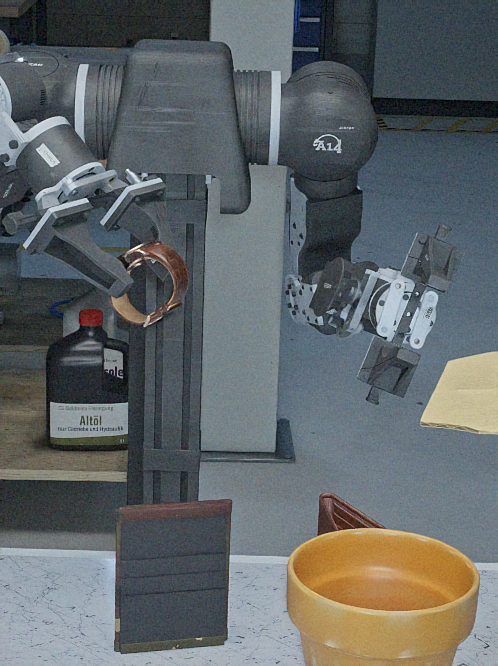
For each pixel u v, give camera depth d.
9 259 4.243
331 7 8.393
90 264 1.174
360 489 3.619
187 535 1.229
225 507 1.229
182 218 1.585
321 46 8.457
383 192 6.884
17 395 3.551
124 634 1.237
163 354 1.631
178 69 1.511
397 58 8.889
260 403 3.752
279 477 3.672
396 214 6.463
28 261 5.515
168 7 9.054
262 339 3.702
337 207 1.613
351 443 3.903
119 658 1.236
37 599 1.328
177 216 1.585
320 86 1.536
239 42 3.488
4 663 1.222
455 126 8.687
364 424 4.038
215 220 3.610
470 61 8.907
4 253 4.239
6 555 1.408
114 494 3.540
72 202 1.167
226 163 1.539
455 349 4.690
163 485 1.676
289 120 1.535
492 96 8.973
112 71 1.558
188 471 1.670
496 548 3.332
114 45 9.110
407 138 8.257
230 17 3.470
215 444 3.780
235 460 3.751
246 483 3.629
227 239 3.625
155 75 1.513
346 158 1.553
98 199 1.217
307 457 3.801
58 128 1.206
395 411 4.142
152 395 1.645
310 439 3.919
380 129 8.501
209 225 3.613
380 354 1.371
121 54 4.052
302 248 1.658
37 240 1.164
